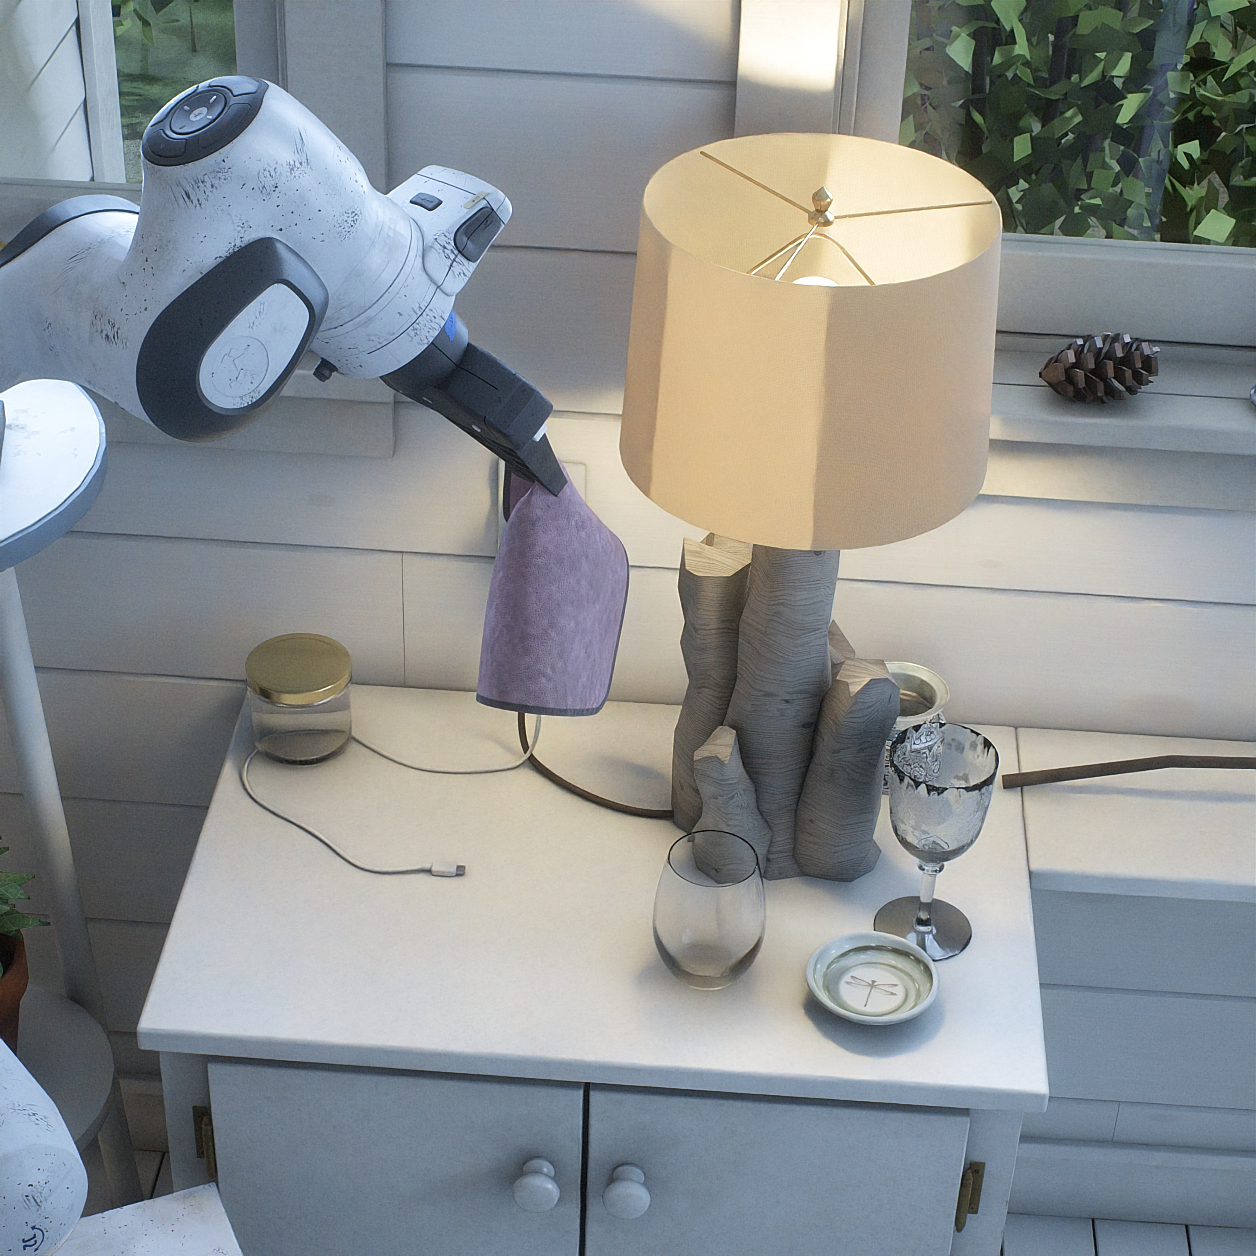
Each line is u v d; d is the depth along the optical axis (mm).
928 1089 1777
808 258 1855
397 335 1358
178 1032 1798
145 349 1265
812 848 1935
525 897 1929
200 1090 1876
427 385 1413
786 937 1900
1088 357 1899
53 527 1727
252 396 1296
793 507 1680
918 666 2063
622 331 1951
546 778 2051
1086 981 2286
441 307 1370
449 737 2092
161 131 1277
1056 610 2066
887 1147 1834
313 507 2059
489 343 1965
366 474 2038
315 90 1838
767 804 1929
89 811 2254
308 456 2033
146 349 1265
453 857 1965
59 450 1791
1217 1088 2348
